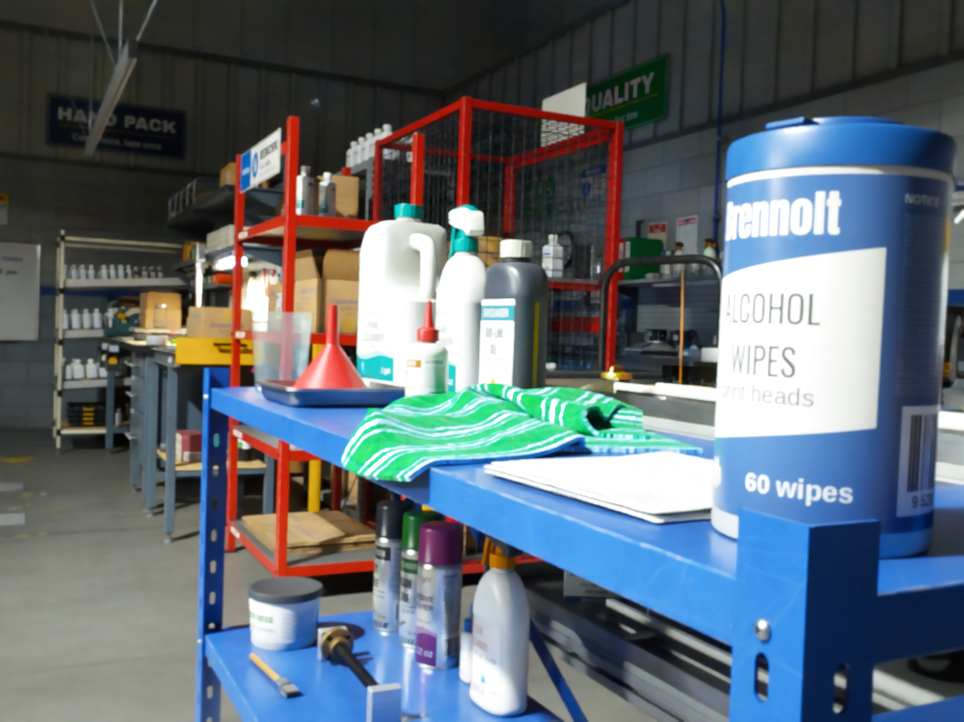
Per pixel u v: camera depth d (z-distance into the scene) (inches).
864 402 16.79
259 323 53.78
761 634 14.42
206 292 288.77
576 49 305.51
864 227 16.66
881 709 40.76
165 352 179.62
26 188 329.85
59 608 127.98
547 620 55.11
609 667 49.27
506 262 45.80
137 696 98.79
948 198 17.36
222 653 53.88
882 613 14.77
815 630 13.89
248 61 362.10
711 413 42.47
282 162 210.16
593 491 21.48
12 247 328.23
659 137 263.18
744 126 232.42
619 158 153.89
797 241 17.08
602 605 57.87
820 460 16.96
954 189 180.00
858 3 202.90
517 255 46.05
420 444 30.41
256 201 222.84
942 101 182.67
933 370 17.30
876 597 14.44
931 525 17.77
